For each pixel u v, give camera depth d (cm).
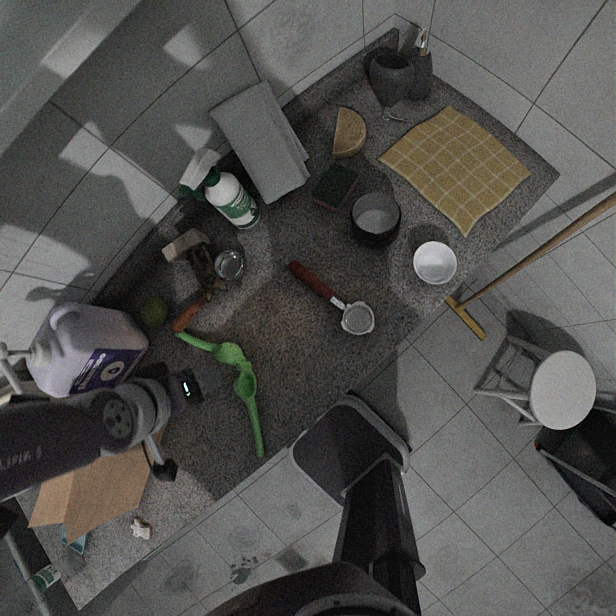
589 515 124.0
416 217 64.3
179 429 69.0
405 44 65.1
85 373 56.8
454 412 142.6
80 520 49.4
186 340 68.5
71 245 52.7
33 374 51.9
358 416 125.9
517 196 60.8
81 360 53.4
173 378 36.1
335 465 125.5
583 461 116.3
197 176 47.6
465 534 134.7
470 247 61.9
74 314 53.6
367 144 67.6
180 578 157.4
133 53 35.2
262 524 152.7
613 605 118.5
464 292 146.7
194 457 67.8
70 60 19.5
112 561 69.6
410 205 64.8
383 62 49.8
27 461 16.4
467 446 139.8
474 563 131.9
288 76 58.1
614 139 44.8
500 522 132.1
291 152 63.1
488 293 144.6
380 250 65.0
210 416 68.0
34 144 35.0
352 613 20.0
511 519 131.3
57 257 51.8
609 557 120.5
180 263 72.6
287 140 61.7
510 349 140.4
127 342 63.9
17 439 16.2
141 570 100.0
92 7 18.3
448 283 62.1
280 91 60.6
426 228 63.8
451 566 133.8
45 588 61.0
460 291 147.1
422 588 134.9
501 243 106.3
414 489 142.0
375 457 123.2
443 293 62.1
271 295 68.0
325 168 68.7
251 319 68.3
